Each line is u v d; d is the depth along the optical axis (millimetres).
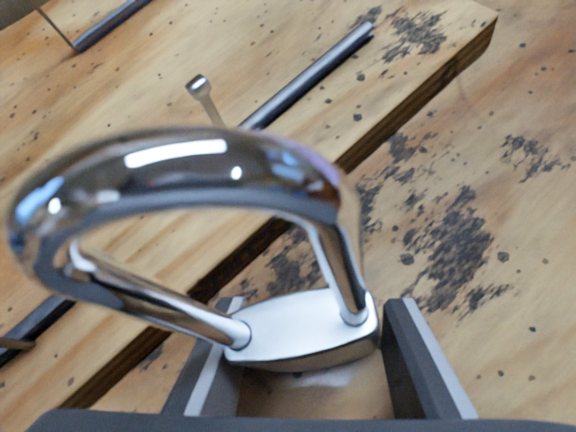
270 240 154
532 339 124
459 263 139
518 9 183
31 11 248
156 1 211
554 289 129
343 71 163
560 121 154
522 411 117
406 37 164
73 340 135
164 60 188
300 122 156
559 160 148
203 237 143
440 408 73
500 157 153
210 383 82
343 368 132
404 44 162
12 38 225
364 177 161
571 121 153
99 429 57
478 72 172
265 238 150
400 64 158
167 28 198
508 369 122
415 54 159
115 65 194
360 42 166
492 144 156
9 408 130
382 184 158
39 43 218
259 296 149
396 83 155
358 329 90
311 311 94
